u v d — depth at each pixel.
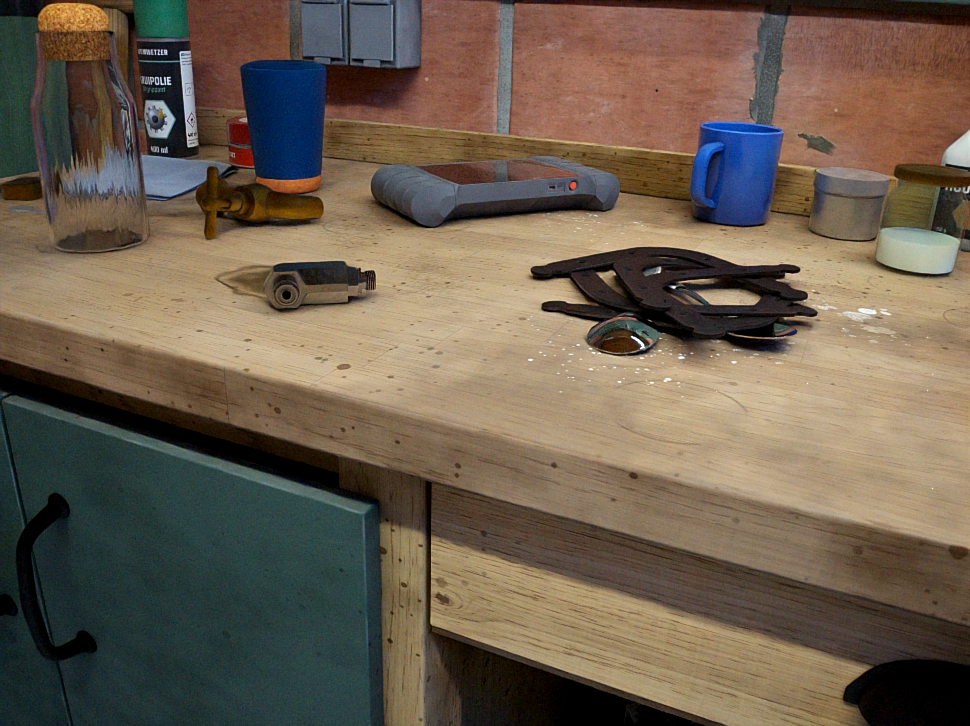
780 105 0.883
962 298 0.646
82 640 0.664
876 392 0.477
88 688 0.700
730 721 0.454
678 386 0.476
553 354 0.514
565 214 0.858
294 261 0.676
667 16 0.899
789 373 0.498
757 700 0.442
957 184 0.666
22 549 0.596
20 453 0.624
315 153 0.900
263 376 0.474
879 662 0.405
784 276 0.678
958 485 0.383
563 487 0.412
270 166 0.888
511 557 0.480
